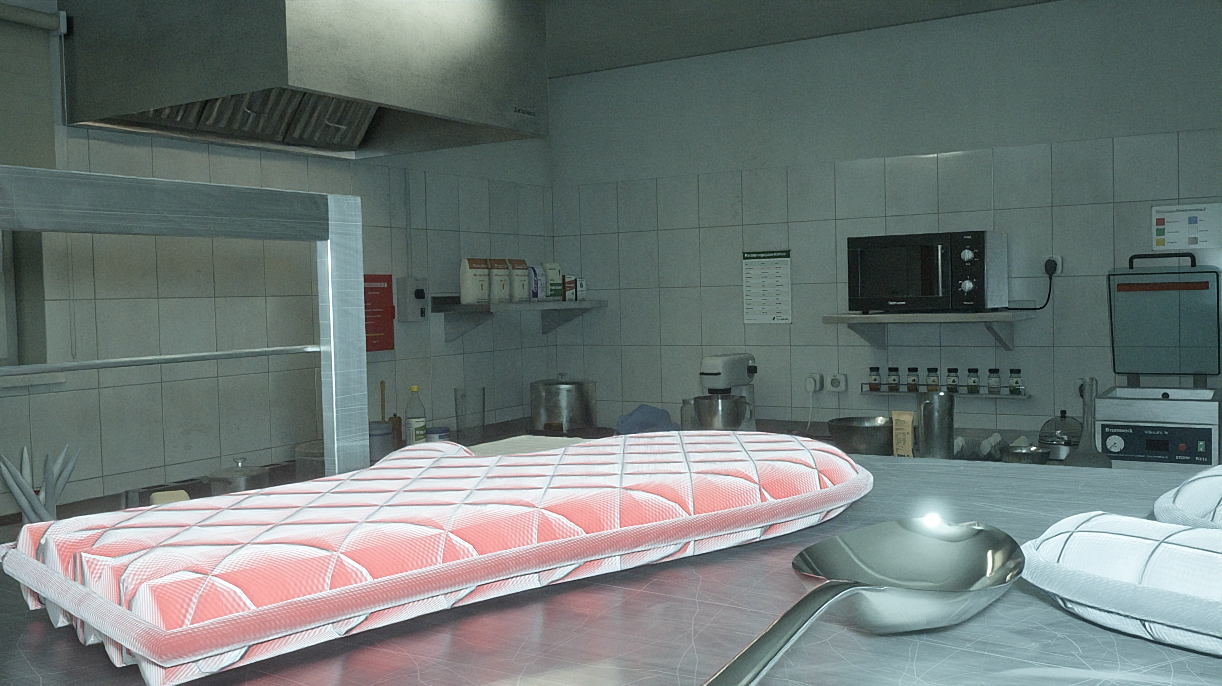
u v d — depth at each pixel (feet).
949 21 13.185
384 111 12.281
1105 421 10.858
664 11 12.567
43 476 9.548
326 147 12.172
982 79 13.013
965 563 0.975
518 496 1.072
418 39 9.417
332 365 1.850
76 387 9.816
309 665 0.855
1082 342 12.560
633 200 15.629
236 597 0.810
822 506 1.214
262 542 0.895
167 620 0.768
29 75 9.402
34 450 9.479
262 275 11.643
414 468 1.267
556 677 0.814
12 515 9.224
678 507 1.112
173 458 10.687
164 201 1.566
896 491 1.522
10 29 9.268
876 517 1.353
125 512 1.040
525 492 1.093
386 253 13.285
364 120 12.186
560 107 16.217
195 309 10.913
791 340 14.450
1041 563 0.892
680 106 15.161
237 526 0.962
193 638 0.763
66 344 9.736
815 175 14.171
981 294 11.872
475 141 11.617
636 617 0.960
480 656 0.866
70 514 9.673
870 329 13.258
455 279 14.413
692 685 0.790
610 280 15.894
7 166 1.371
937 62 13.282
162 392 10.585
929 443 11.531
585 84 15.967
